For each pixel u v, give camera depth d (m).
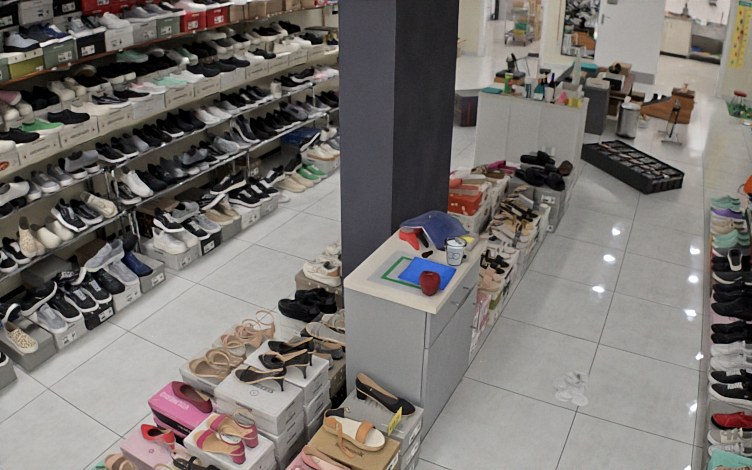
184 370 2.507
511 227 3.966
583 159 5.805
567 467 2.438
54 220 3.470
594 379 2.948
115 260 3.491
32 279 3.382
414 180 2.969
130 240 3.617
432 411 2.511
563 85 5.075
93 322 3.250
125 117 3.771
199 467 2.067
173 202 4.214
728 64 8.392
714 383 2.671
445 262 2.410
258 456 2.096
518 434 2.626
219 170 4.983
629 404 2.772
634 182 5.178
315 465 2.031
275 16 6.034
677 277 3.834
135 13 3.854
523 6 11.621
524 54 10.869
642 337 3.253
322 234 4.337
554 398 2.833
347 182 2.854
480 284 3.302
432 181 3.199
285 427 2.223
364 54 2.527
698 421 2.634
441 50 2.903
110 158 3.728
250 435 2.096
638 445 2.526
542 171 4.475
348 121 2.709
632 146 6.264
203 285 3.711
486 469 2.446
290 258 4.027
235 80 4.682
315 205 4.773
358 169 2.792
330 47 5.878
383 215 2.833
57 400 2.722
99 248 3.856
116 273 3.506
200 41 5.171
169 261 3.850
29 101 3.282
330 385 2.514
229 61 4.635
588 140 6.379
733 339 2.938
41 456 2.390
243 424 2.251
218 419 2.197
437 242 2.503
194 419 2.300
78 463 2.380
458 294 2.429
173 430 2.376
